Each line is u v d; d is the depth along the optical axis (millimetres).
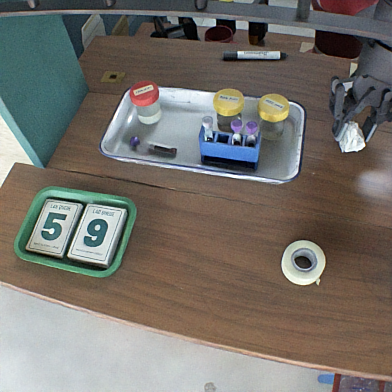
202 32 1220
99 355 1452
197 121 648
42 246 542
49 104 606
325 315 462
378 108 528
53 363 1447
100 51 788
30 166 639
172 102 671
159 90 660
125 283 513
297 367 1354
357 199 542
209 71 715
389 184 549
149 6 351
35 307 1580
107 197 564
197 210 561
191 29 1082
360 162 575
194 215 557
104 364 1431
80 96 695
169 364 1411
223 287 497
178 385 1366
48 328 1526
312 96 657
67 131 672
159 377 1388
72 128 675
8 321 1555
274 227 534
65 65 626
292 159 581
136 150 629
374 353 429
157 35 1175
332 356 434
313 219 534
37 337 1509
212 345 463
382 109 520
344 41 890
